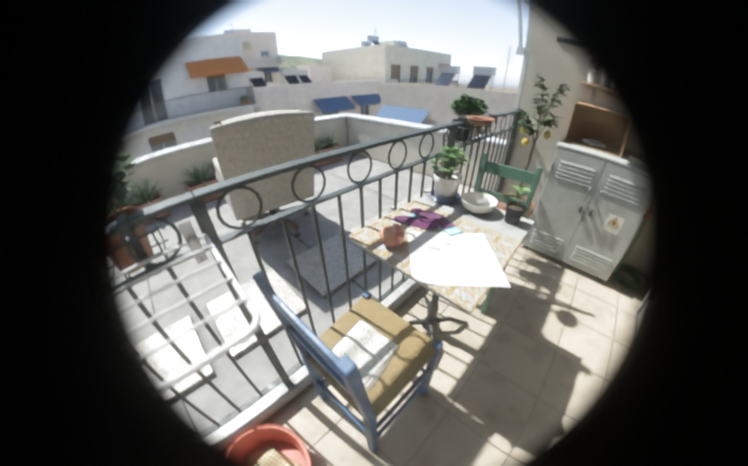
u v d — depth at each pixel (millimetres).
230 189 558
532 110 1893
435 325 1332
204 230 552
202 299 1544
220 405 1002
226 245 2058
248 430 834
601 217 1492
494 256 842
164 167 2480
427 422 987
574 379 1091
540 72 1721
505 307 1519
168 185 2584
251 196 1775
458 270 782
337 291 1640
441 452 881
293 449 879
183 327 1316
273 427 857
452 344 1313
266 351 864
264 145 1572
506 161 2202
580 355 1202
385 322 930
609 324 1349
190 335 1276
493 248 881
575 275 1746
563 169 1556
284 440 894
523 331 1364
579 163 1470
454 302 674
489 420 978
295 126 1626
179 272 1753
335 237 2119
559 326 1377
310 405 1042
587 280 1695
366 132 3931
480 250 871
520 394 1064
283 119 1535
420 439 929
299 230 2263
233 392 1064
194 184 2738
